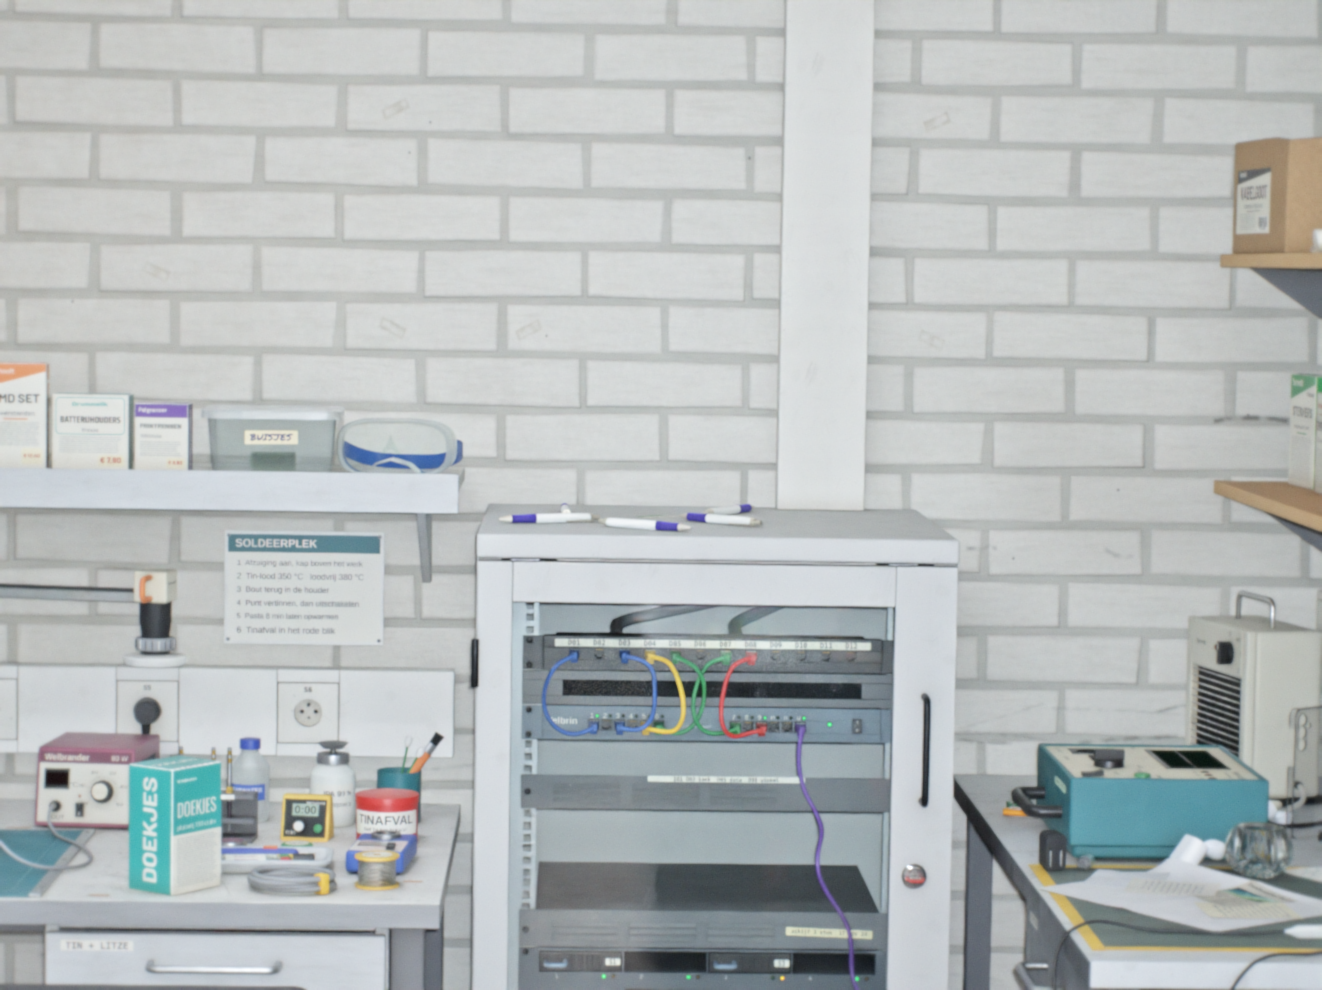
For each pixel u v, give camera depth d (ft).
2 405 13.678
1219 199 14.427
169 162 14.272
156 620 13.800
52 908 12.184
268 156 14.281
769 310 14.399
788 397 14.267
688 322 14.391
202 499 13.547
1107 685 14.577
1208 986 10.667
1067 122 14.374
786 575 12.841
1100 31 14.345
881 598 12.859
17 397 13.680
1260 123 14.399
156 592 13.780
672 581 12.829
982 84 14.352
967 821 14.493
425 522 13.809
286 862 12.734
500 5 14.266
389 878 12.503
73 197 14.273
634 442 14.425
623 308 14.383
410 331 14.356
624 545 12.813
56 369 14.324
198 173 14.280
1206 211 14.422
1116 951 10.809
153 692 14.300
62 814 13.706
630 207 14.349
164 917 12.198
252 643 14.415
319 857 13.030
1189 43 14.371
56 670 14.280
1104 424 14.480
